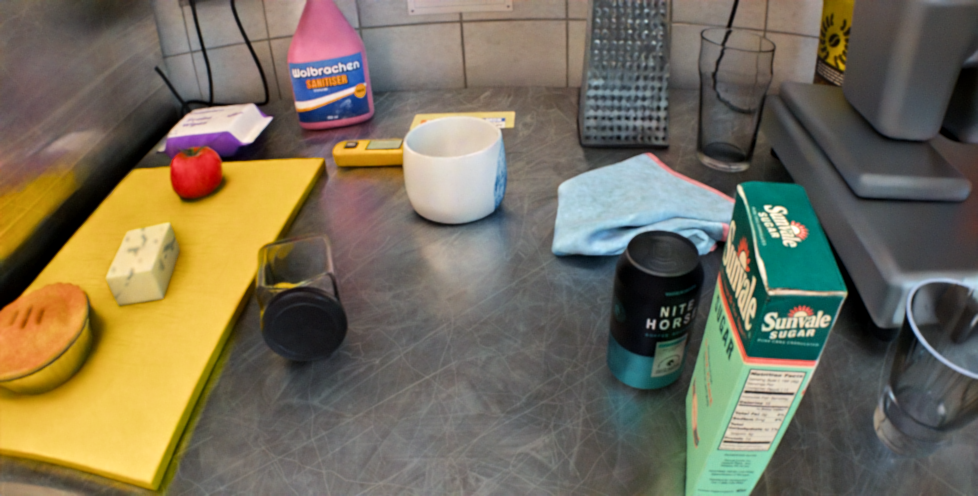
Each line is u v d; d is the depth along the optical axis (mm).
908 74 445
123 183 692
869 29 483
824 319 228
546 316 477
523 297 497
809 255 239
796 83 610
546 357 442
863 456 337
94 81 678
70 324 413
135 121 792
